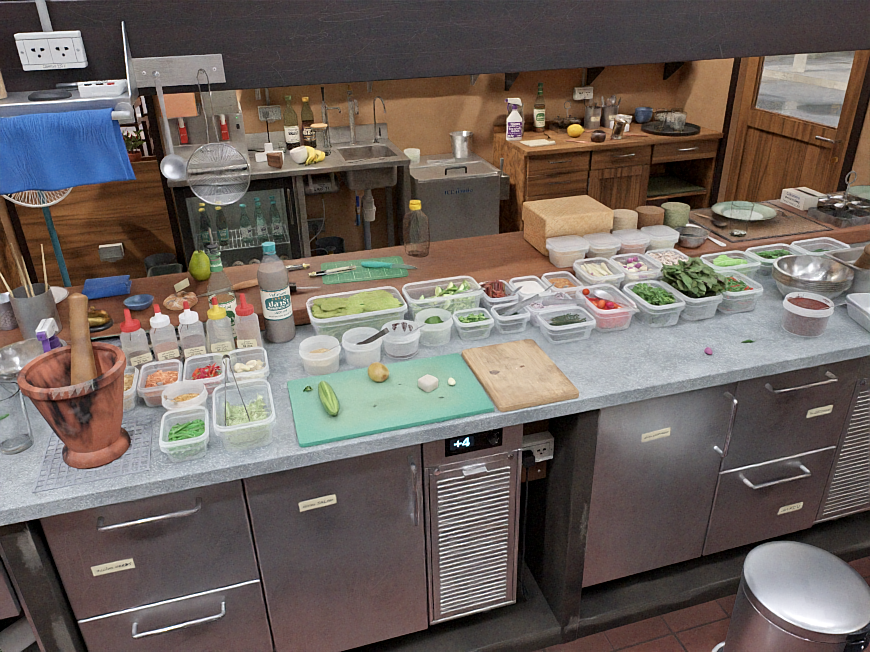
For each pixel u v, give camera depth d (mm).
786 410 1962
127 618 1620
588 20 1779
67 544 1488
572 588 1992
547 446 1882
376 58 1672
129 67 1465
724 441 1945
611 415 1778
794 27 1955
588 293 2014
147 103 3720
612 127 4359
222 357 1634
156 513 1518
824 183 3617
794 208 2715
